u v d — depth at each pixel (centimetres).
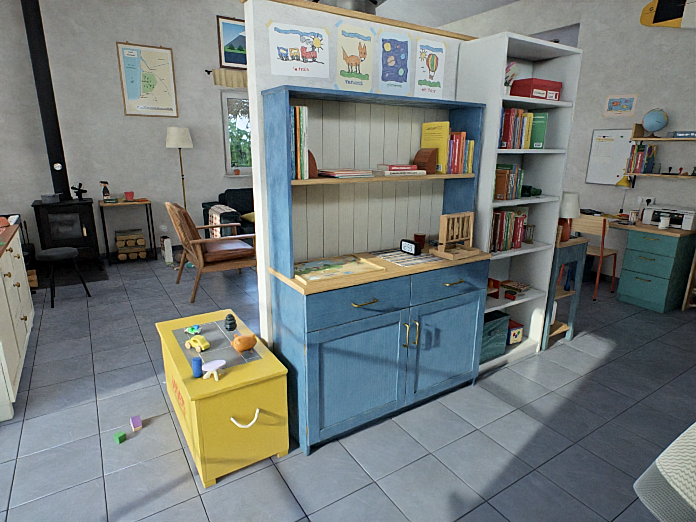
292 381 200.6
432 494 177.8
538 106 261.2
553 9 516.9
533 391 253.9
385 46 214.5
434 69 234.7
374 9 316.6
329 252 222.4
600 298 413.1
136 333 324.8
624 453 203.1
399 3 567.8
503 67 217.9
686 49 381.2
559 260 287.3
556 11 514.2
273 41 183.6
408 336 209.4
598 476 188.7
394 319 206.5
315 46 194.4
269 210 196.0
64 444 204.8
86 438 208.9
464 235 233.8
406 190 241.3
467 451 203.2
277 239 192.5
